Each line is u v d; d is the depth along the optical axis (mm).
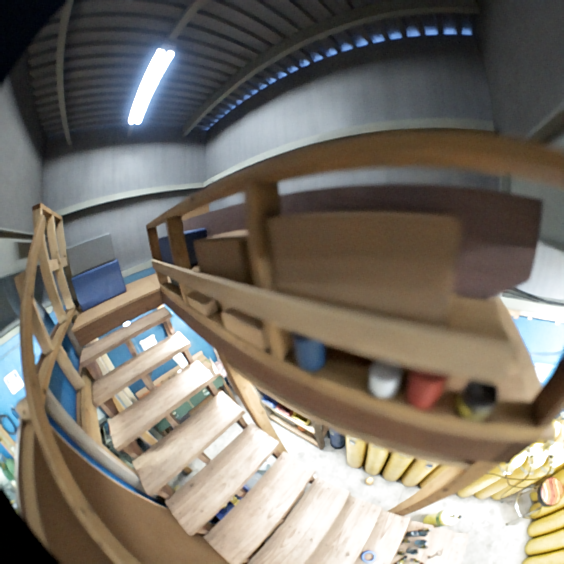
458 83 759
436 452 393
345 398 467
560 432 760
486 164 199
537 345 970
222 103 1539
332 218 343
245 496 712
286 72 1220
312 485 956
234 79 1072
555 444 666
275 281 474
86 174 741
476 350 247
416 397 367
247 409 1040
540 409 247
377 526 780
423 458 430
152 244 1121
